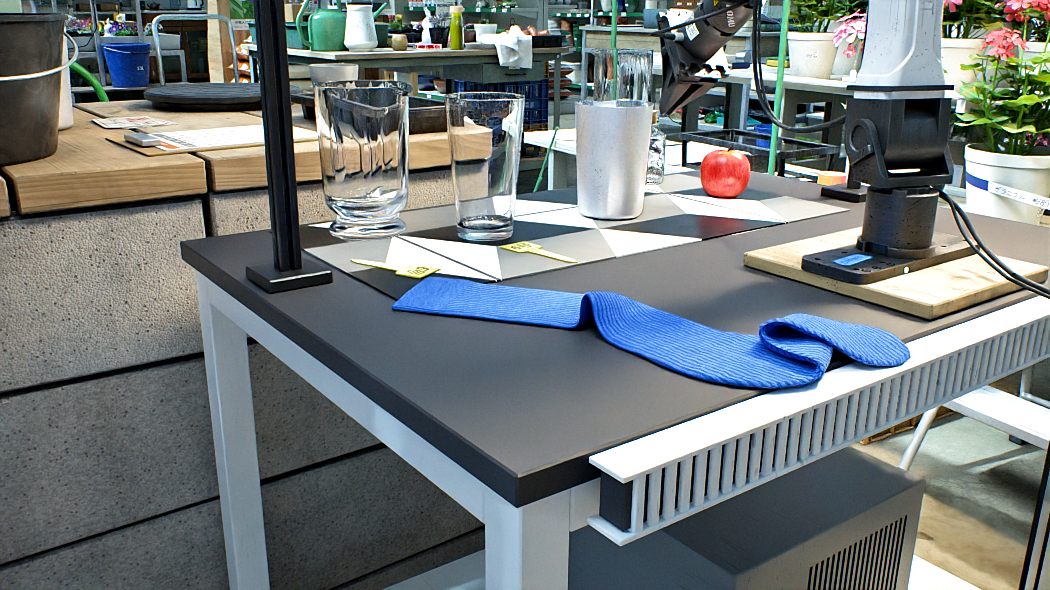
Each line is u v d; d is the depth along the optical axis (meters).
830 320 0.704
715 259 0.913
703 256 0.923
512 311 0.740
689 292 0.808
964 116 1.847
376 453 1.243
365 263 0.876
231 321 0.975
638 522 0.516
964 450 2.067
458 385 0.608
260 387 1.109
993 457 2.036
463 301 0.764
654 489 0.517
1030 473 1.967
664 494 0.527
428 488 1.315
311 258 0.905
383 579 1.307
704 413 0.575
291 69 7.485
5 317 0.921
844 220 1.083
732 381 0.608
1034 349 0.773
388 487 1.269
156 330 1.016
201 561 1.121
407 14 9.097
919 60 0.805
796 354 0.631
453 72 4.565
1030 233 1.028
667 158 2.643
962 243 0.886
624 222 1.055
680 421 0.563
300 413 1.154
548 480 0.507
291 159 0.794
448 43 4.742
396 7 8.976
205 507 1.105
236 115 1.376
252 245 0.952
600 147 1.030
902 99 0.805
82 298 0.961
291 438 1.156
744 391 0.602
